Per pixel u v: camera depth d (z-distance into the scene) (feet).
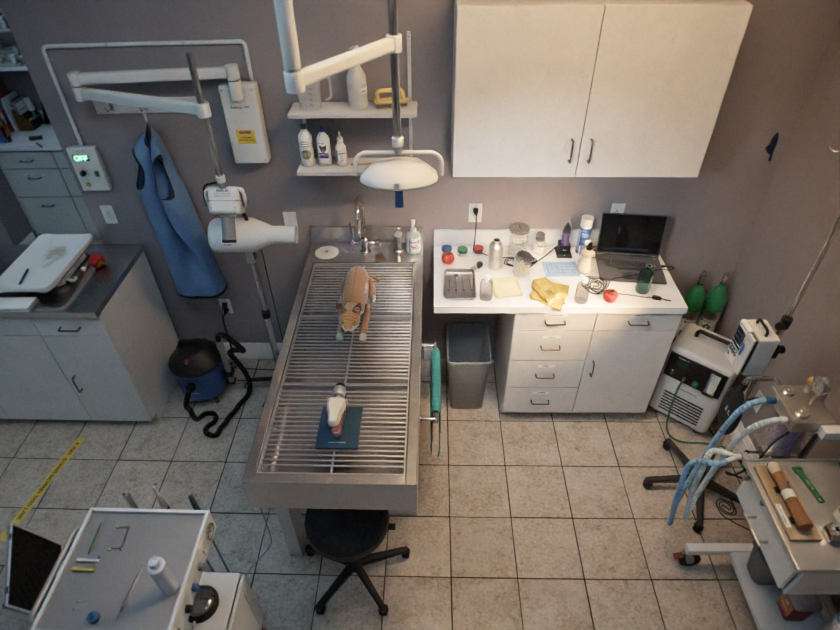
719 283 10.390
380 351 8.122
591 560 8.776
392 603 8.337
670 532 9.099
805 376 8.431
